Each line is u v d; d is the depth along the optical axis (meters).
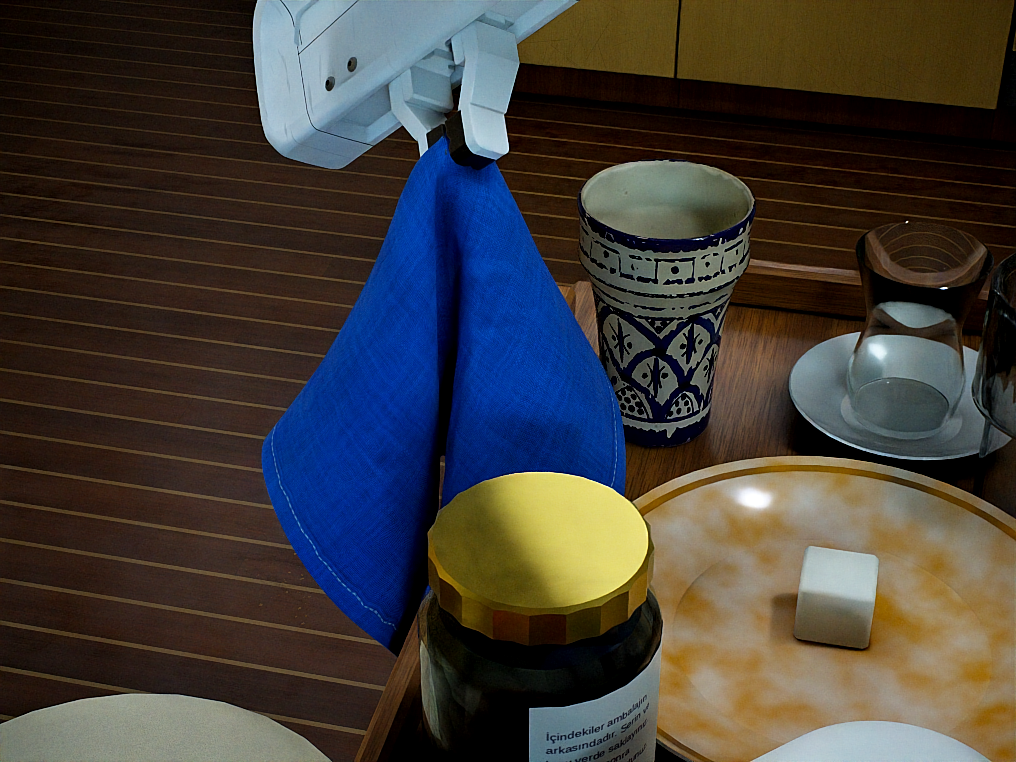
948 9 2.605
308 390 0.706
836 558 0.704
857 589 0.688
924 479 0.770
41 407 2.148
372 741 0.631
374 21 0.683
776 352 0.892
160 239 2.500
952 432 0.825
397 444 0.682
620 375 0.806
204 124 2.816
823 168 2.689
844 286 0.908
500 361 0.666
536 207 2.582
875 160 2.712
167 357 2.242
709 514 0.761
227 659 1.774
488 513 0.572
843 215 2.563
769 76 2.730
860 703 0.675
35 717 1.084
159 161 2.706
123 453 2.069
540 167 2.691
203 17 3.192
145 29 3.144
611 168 0.802
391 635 0.722
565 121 2.827
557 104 2.881
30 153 2.729
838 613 0.690
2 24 3.163
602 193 0.803
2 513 1.973
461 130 0.649
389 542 0.698
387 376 0.673
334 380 0.689
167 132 2.792
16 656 1.777
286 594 1.857
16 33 3.128
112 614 1.831
